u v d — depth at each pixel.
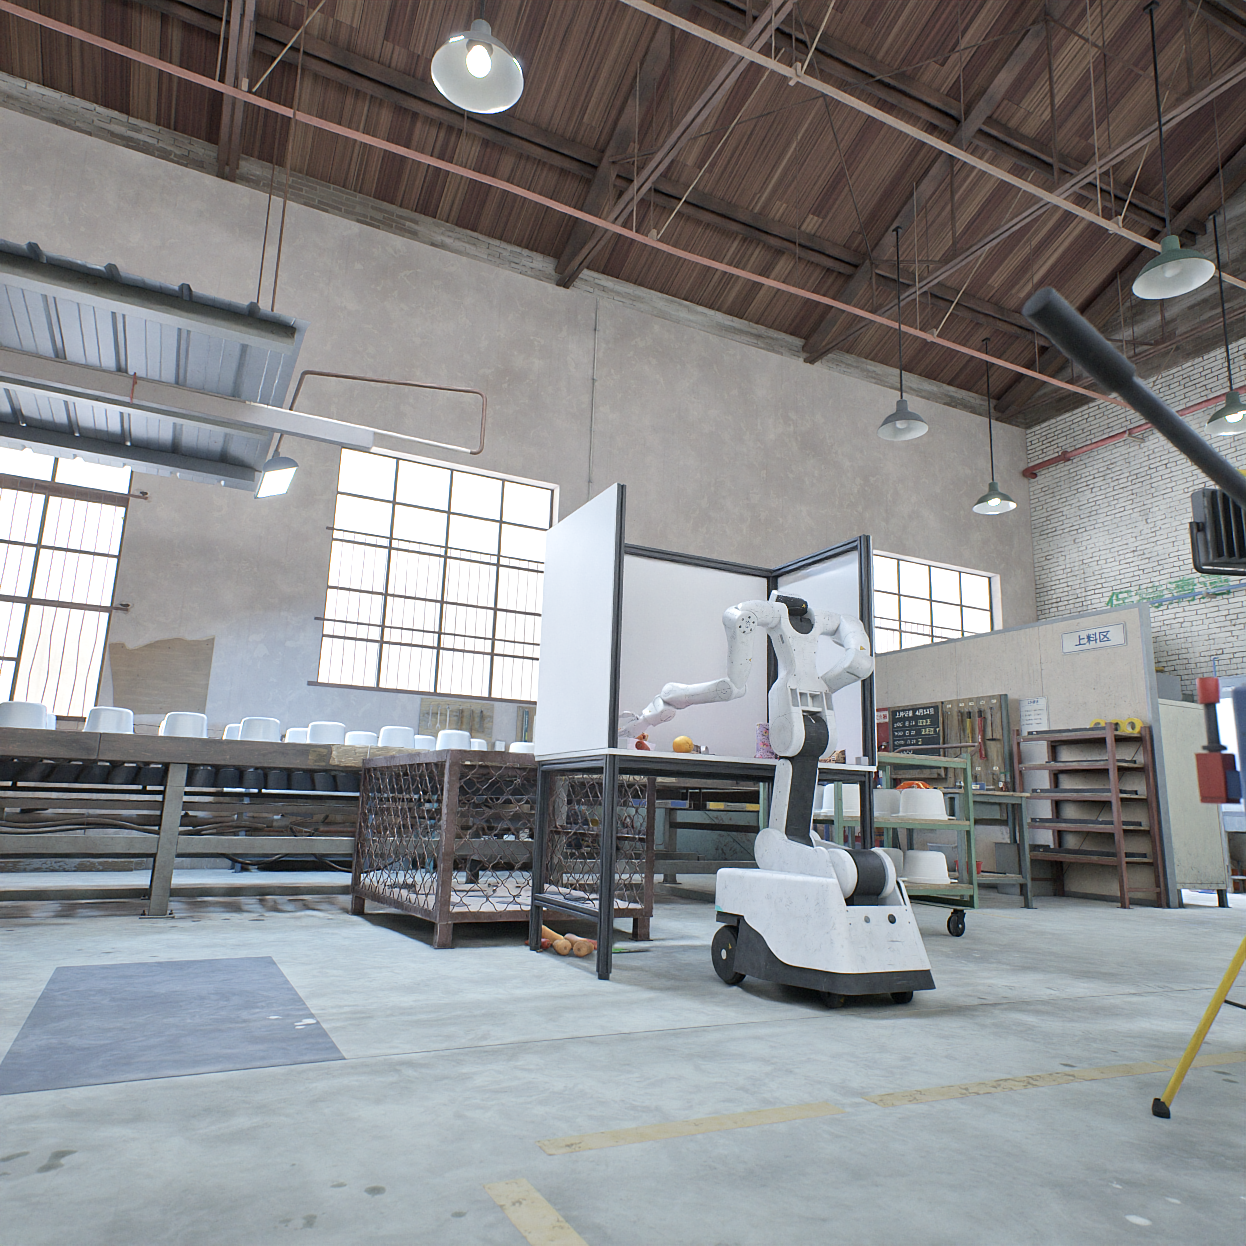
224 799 7.635
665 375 10.484
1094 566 12.008
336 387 8.682
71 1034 2.216
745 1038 2.349
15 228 7.680
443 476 9.209
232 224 8.503
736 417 10.859
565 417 9.778
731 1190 1.403
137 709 7.454
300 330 4.797
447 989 2.847
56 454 6.394
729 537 10.506
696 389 10.656
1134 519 11.593
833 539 11.229
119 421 5.923
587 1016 2.534
